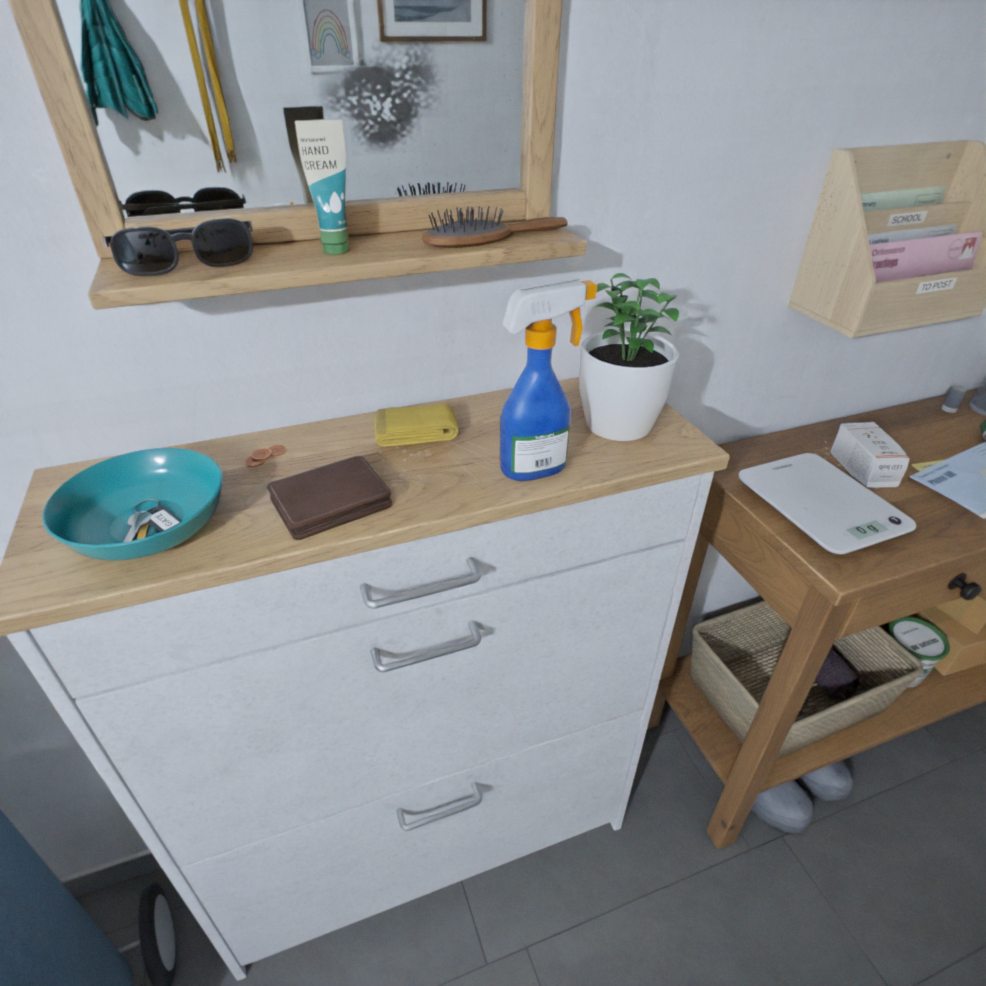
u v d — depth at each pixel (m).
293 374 0.838
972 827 1.407
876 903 1.286
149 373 0.775
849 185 0.915
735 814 1.274
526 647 0.906
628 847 1.369
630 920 1.259
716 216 0.925
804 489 1.029
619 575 0.887
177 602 0.654
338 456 0.799
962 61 0.922
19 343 0.709
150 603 0.644
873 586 0.887
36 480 0.755
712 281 0.987
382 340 0.855
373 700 0.854
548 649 0.927
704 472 0.808
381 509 0.708
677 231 0.917
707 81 0.810
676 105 0.814
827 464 1.087
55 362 0.732
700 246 0.944
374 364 0.870
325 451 0.808
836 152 0.924
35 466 0.790
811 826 1.407
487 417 0.878
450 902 1.283
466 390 0.944
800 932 1.244
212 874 0.953
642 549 0.881
